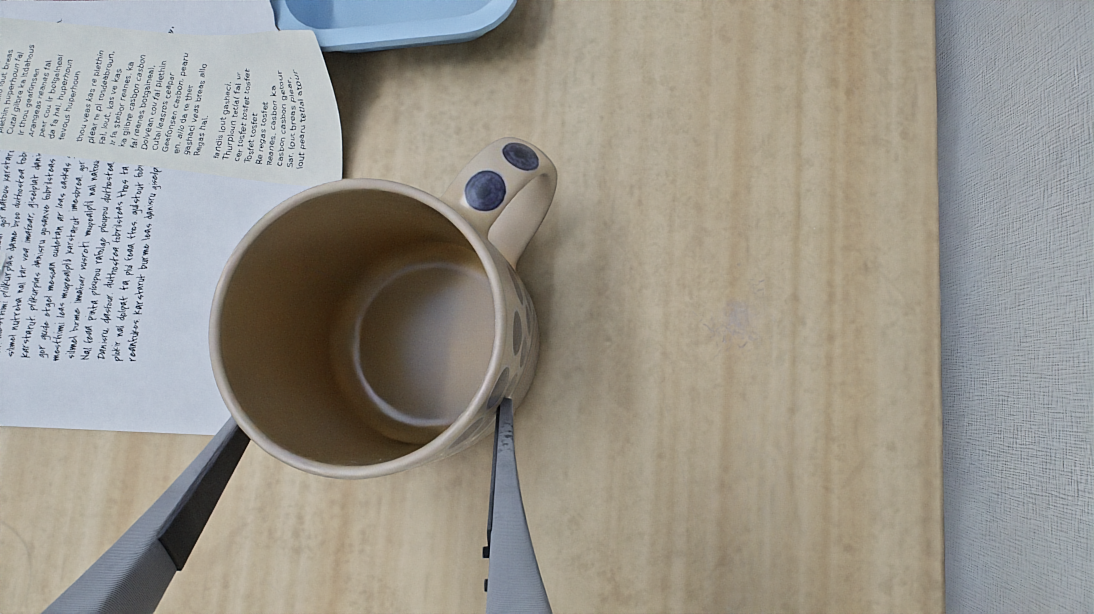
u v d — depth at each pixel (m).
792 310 0.239
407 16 0.261
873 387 0.234
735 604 0.226
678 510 0.232
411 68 0.261
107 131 0.262
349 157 0.257
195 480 0.142
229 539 0.239
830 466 0.231
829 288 0.240
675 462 0.234
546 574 0.231
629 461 0.235
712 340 0.239
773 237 0.244
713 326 0.240
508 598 0.113
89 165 0.261
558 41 0.259
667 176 0.249
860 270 0.240
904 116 0.247
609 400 0.238
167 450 0.245
